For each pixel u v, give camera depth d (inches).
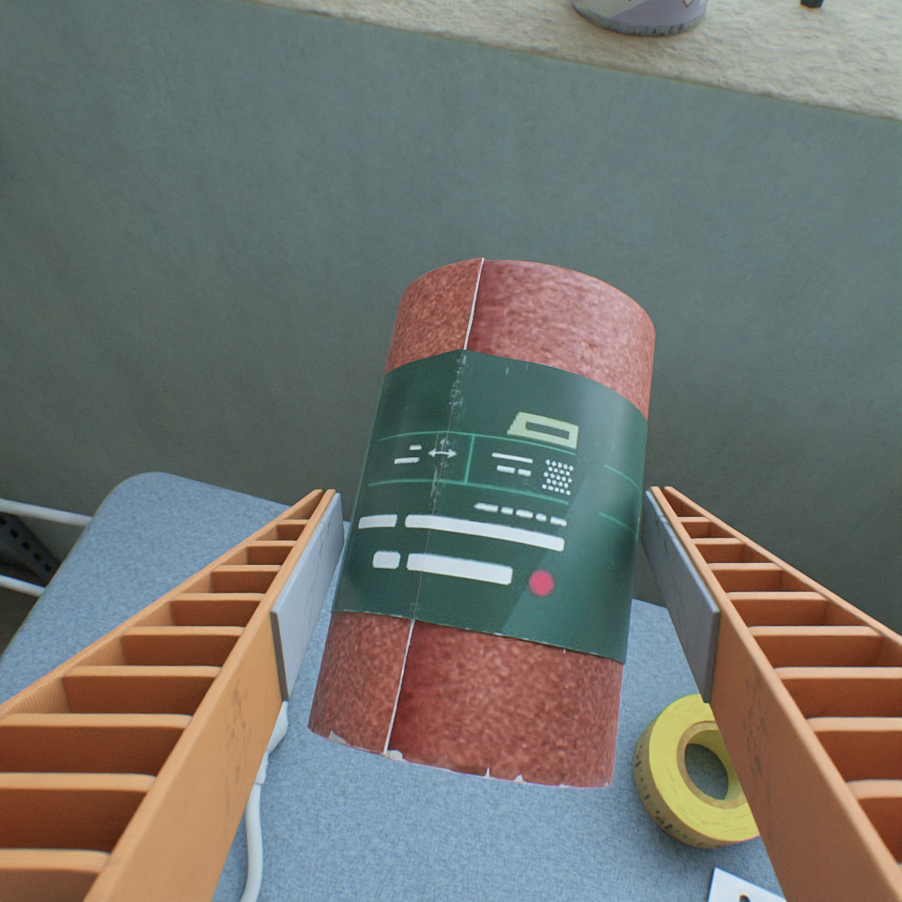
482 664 4.64
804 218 14.01
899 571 22.37
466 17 13.54
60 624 15.36
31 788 2.69
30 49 15.73
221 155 16.62
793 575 4.12
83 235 20.16
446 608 4.75
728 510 22.25
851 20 14.18
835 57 13.29
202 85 15.28
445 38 13.19
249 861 12.68
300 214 17.40
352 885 12.88
